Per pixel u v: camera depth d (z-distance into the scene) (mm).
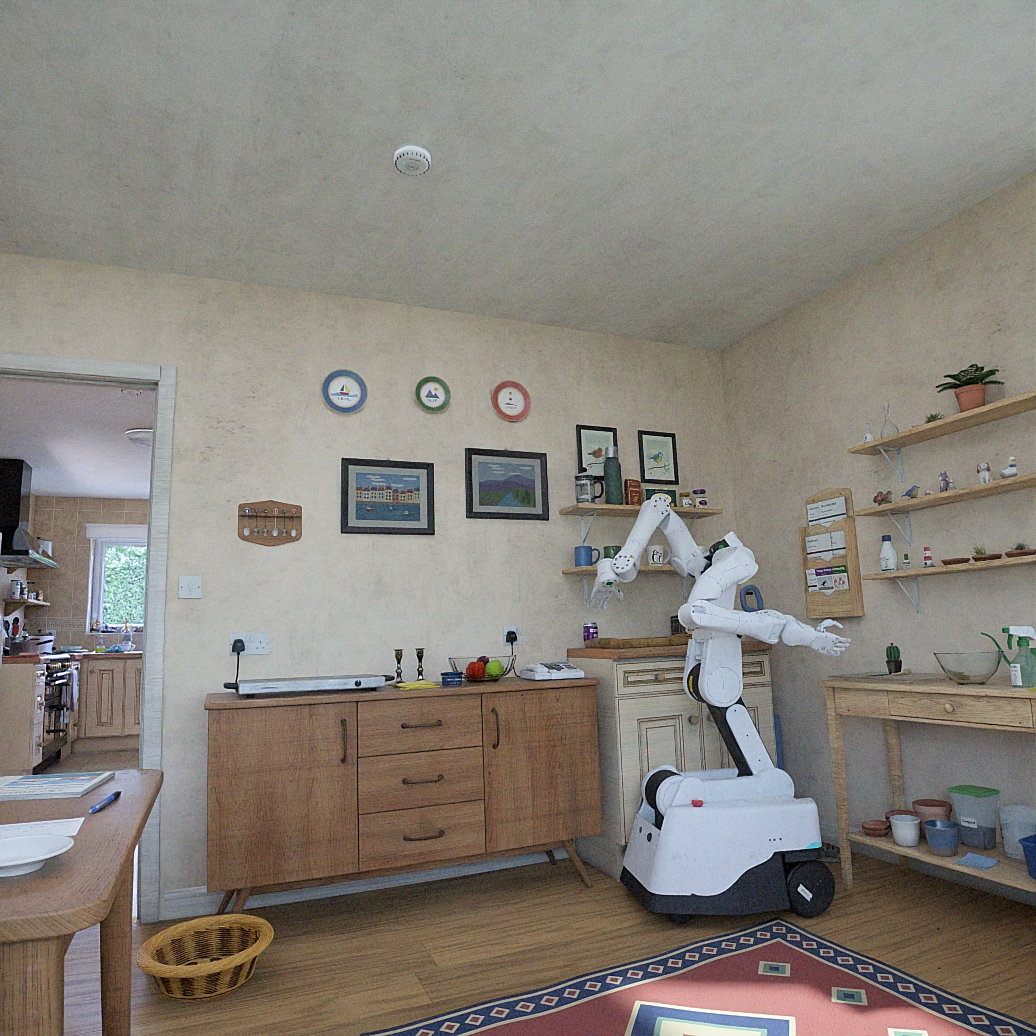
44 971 631
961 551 2552
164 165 2170
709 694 2506
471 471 3183
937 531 2646
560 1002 1815
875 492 2918
